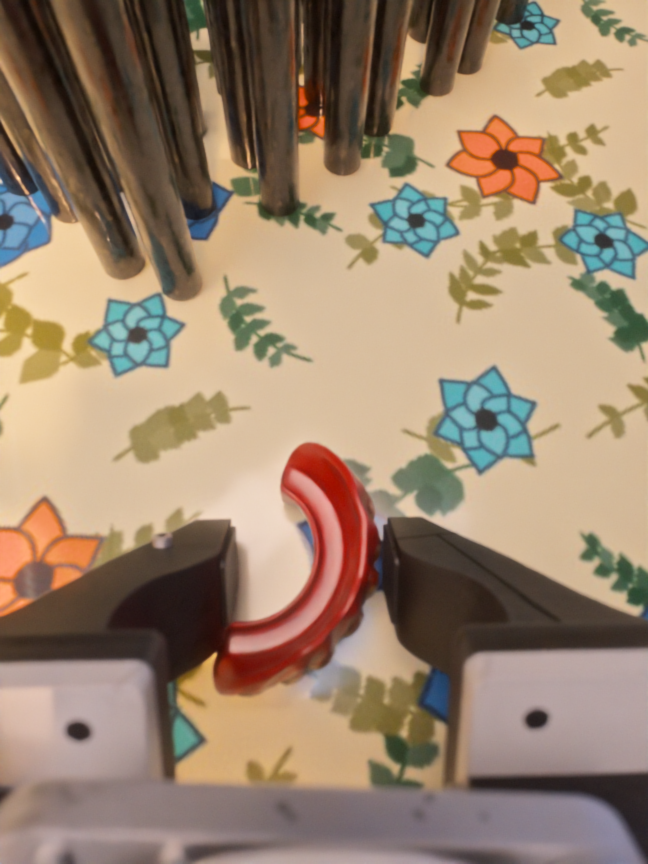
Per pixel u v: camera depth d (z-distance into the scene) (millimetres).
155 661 66
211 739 131
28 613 92
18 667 63
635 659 65
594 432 163
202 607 114
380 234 185
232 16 148
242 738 131
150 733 64
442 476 156
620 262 185
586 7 231
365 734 133
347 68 159
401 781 129
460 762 69
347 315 174
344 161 188
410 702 135
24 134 152
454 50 194
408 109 206
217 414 160
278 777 129
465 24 187
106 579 104
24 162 162
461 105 208
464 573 107
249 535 148
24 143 154
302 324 172
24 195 185
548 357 171
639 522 154
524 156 200
